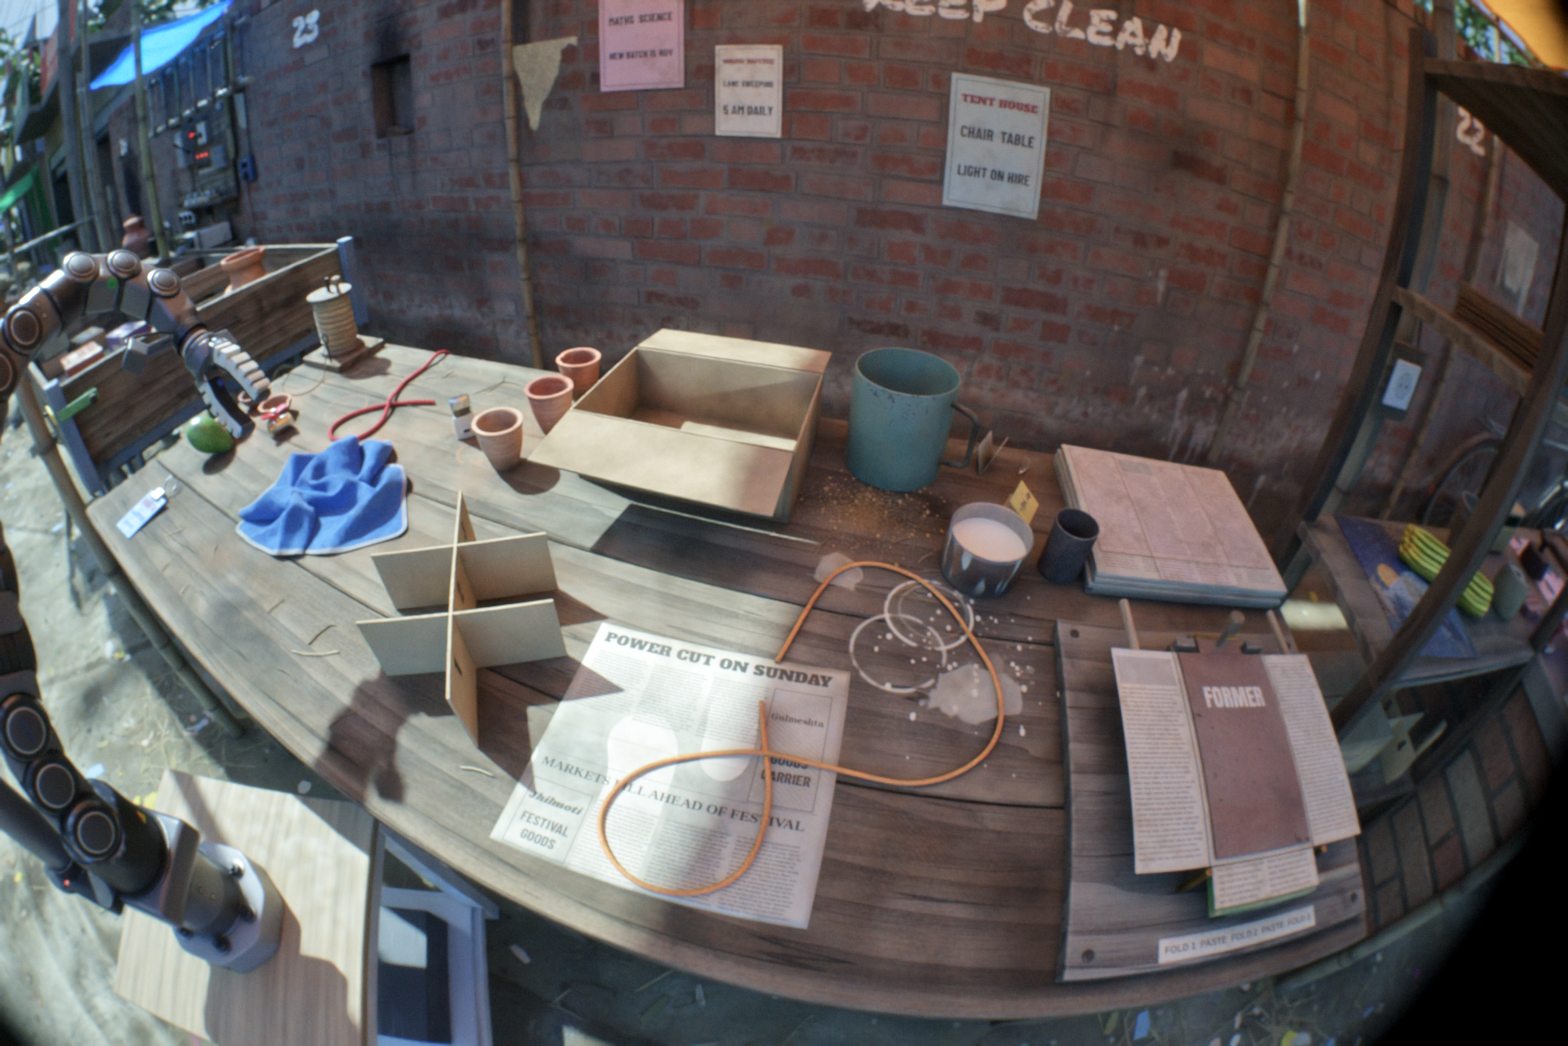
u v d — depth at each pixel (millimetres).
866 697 488
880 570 638
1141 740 342
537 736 451
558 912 305
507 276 2244
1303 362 1267
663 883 333
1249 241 1224
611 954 723
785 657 537
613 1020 595
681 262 1966
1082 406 1688
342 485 719
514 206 1981
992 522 643
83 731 791
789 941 287
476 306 2366
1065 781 368
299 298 1369
